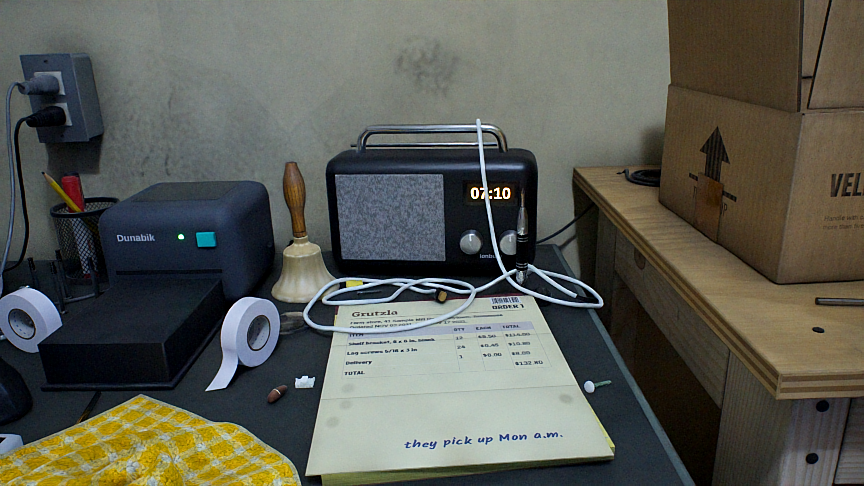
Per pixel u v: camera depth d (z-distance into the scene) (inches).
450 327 25.11
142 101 33.76
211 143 34.52
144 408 20.93
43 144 34.48
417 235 30.17
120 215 26.87
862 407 15.76
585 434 18.33
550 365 22.08
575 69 33.33
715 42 21.14
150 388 22.20
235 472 17.36
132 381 22.36
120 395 22.04
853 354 14.71
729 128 20.90
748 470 18.14
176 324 23.16
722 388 19.70
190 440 18.20
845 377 14.13
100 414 20.50
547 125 34.29
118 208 27.22
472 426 18.87
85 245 31.72
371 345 23.89
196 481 17.09
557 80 33.51
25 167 34.90
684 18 23.18
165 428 18.37
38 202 35.55
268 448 18.34
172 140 34.45
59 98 31.65
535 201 29.41
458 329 24.92
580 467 17.74
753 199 19.60
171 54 32.98
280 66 33.21
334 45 32.88
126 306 24.84
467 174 28.97
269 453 18.09
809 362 14.44
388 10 32.34
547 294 27.68
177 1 32.14
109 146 34.54
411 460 17.47
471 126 29.69
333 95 33.71
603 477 17.32
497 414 19.41
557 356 22.65
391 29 32.64
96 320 23.69
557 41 32.87
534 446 17.88
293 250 29.30
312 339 25.59
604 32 32.73
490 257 30.12
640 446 18.53
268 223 31.45
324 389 21.07
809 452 16.20
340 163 29.84
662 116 34.16
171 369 22.42
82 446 18.99
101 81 33.41
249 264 28.46
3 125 34.14
